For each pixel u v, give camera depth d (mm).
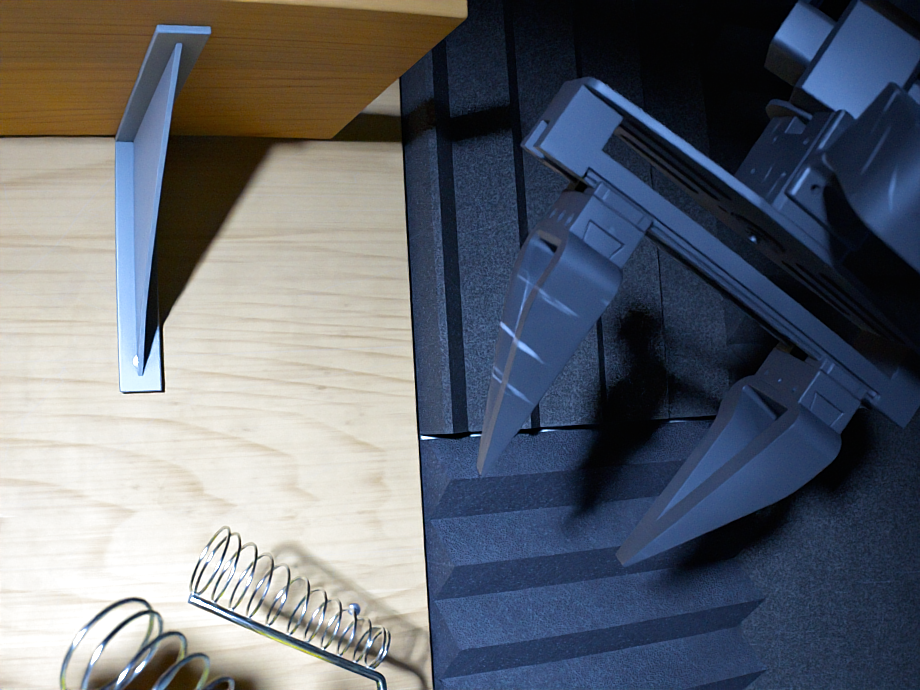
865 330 362
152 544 601
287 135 640
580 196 320
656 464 692
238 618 487
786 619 728
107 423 597
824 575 755
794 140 311
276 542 629
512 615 662
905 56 293
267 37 472
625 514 705
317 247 653
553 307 310
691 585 716
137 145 587
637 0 757
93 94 527
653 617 681
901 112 235
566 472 666
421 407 674
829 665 749
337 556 642
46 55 463
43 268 589
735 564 744
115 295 604
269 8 437
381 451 659
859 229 297
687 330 733
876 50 295
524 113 711
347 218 662
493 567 647
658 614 685
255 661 617
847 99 296
